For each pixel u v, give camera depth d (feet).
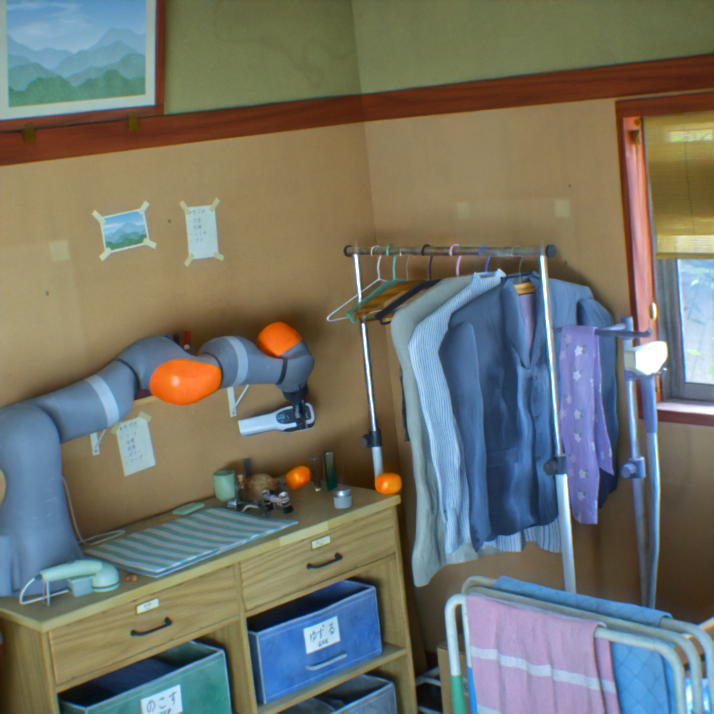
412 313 12.894
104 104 12.896
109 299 13.175
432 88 14.205
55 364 12.841
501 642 8.864
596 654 8.454
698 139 12.217
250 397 14.320
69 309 12.904
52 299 12.785
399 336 12.872
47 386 12.800
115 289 13.211
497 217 14.002
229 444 14.180
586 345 12.004
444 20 14.013
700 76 11.953
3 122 12.235
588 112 12.957
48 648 11.005
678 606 13.292
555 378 12.592
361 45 14.923
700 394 13.027
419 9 14.227
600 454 12.293
